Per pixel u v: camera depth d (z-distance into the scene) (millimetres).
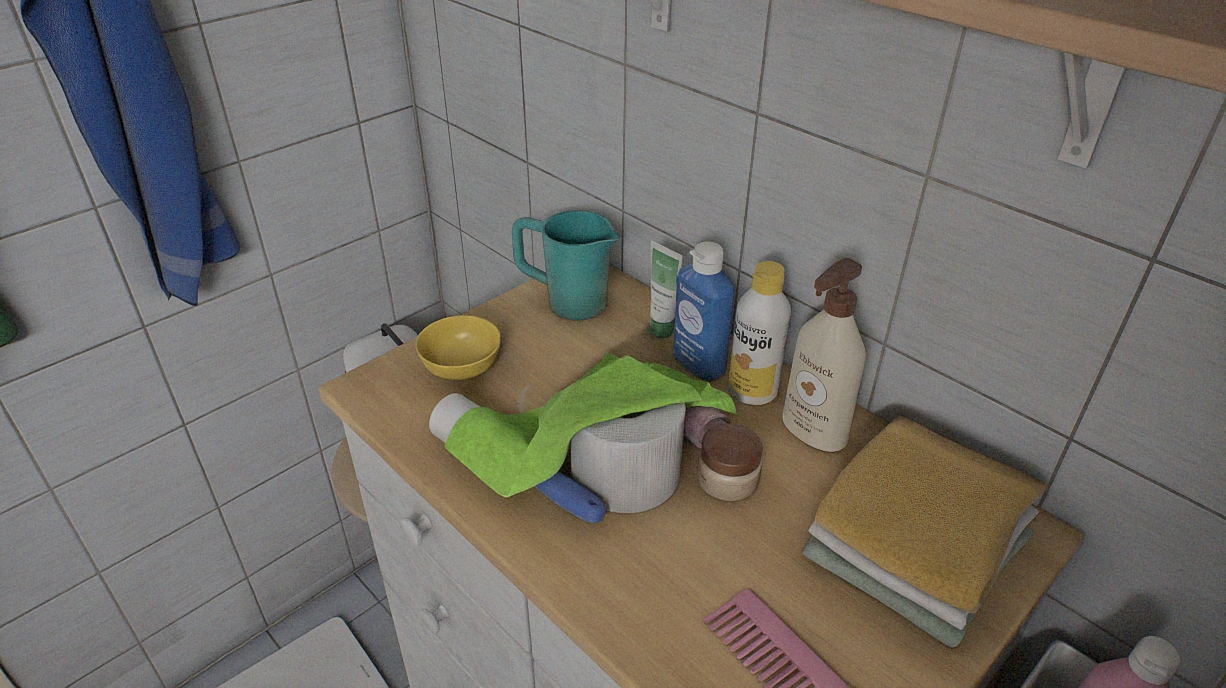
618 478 817
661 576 790
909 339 891
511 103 1224
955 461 813
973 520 756
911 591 728
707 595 774
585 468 832
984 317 816
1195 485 737
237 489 1517
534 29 1117
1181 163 640
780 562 803
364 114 1365
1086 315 743
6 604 1303
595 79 1073
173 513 1444
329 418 1596
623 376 859
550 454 811
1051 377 792
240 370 1413
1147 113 642
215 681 1632
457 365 1021
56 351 1189
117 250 1186
